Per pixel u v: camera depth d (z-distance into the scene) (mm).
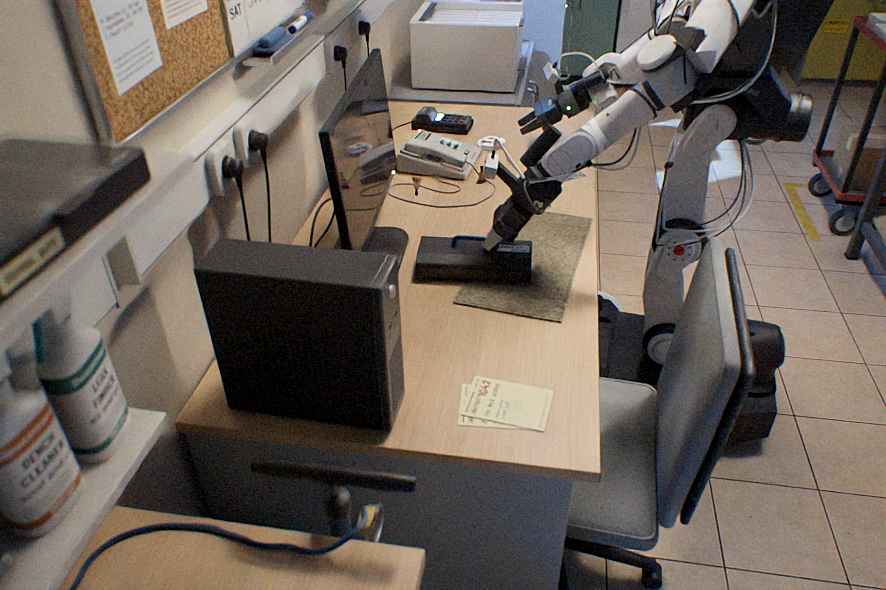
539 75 3207
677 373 1446
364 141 1485
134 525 1063
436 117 2282
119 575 995
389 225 1787
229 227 1419
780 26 1531
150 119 1092
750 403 2071
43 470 767
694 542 1888
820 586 1779
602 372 2150
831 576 1801
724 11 1311
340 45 1890
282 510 1340
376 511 1095
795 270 2938
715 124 1695
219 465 1293
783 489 2025
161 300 1191
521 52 2771
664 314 2077
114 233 691
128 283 1054
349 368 1137
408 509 1273
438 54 2504
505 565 1320
